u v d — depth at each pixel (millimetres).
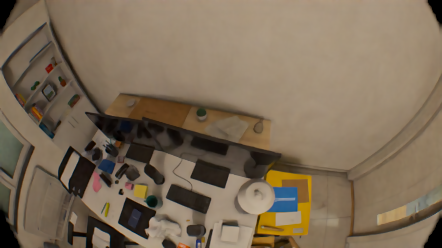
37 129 773
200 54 823
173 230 669
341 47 529
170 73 997
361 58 512
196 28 689
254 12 556
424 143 340
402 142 636
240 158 600
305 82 781
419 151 397
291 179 1020
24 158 533
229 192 856
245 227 705
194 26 681
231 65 838
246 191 540
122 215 693
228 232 659
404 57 312
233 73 881
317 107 896
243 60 791
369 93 638
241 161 622
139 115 1161
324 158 1390
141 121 637
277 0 476
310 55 640
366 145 1016
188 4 579
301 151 1384
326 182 1488
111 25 706
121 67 1041
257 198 553
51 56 789
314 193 1421
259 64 784
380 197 795
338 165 1446
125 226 654
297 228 774
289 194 945
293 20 530
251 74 854
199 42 758
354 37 451
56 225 747
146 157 980
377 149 1000
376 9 261
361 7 310
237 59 796
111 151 901
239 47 732
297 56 673
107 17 648
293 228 779
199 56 836
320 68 675
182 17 645
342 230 1037
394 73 433
